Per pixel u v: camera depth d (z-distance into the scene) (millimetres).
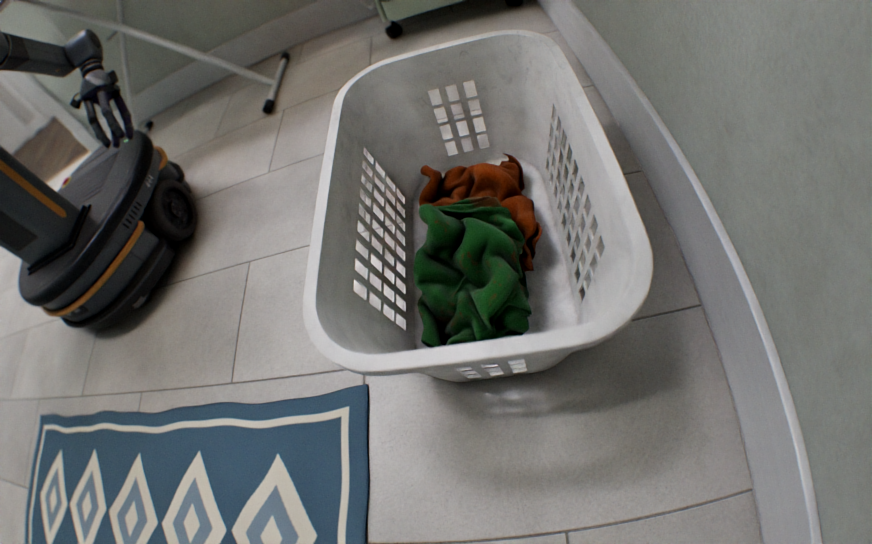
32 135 3108
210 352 845
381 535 566
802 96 258
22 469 892
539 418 583
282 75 1379
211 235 1040
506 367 538
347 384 709
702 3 361
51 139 2554
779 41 260
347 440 654
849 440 249
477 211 623
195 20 1330
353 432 657
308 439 677
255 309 860
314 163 1037
